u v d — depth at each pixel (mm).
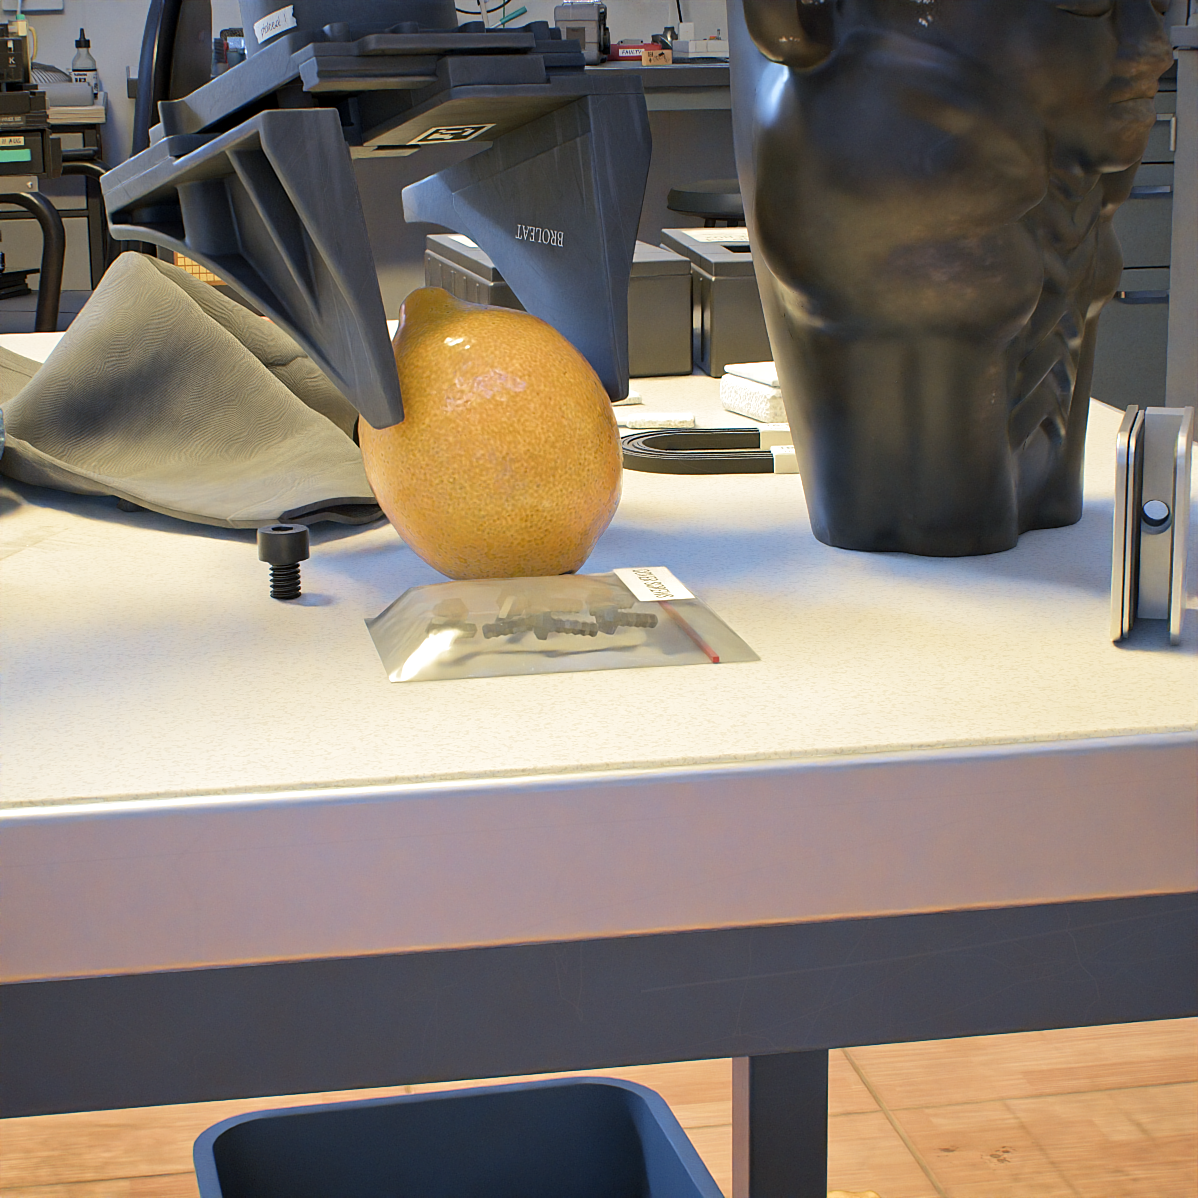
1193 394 3867
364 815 502
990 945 585
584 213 672
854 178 644
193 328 787
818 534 712
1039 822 528
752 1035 579
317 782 506
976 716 544
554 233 684
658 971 572
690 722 542
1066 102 648
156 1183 2110
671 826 514
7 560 704
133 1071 555
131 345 788
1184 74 3834
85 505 778
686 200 4905
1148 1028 2396
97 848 494
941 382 669
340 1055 563
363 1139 1165
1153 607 623
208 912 501
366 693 567
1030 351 684
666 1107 1158
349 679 579
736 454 816
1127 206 4941
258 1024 558
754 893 521
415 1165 1173
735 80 682
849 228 650
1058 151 659
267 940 505
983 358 671
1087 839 531
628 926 517
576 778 510
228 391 784
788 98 650
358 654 601
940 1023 587
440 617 589
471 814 506
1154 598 622
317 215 621
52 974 499
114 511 768
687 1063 2333
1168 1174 2102
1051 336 694
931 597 649
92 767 516
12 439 784
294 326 654
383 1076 566
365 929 508
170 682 578
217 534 734
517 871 511
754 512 755
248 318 838
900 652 596
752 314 1004
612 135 671
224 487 751
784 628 620
